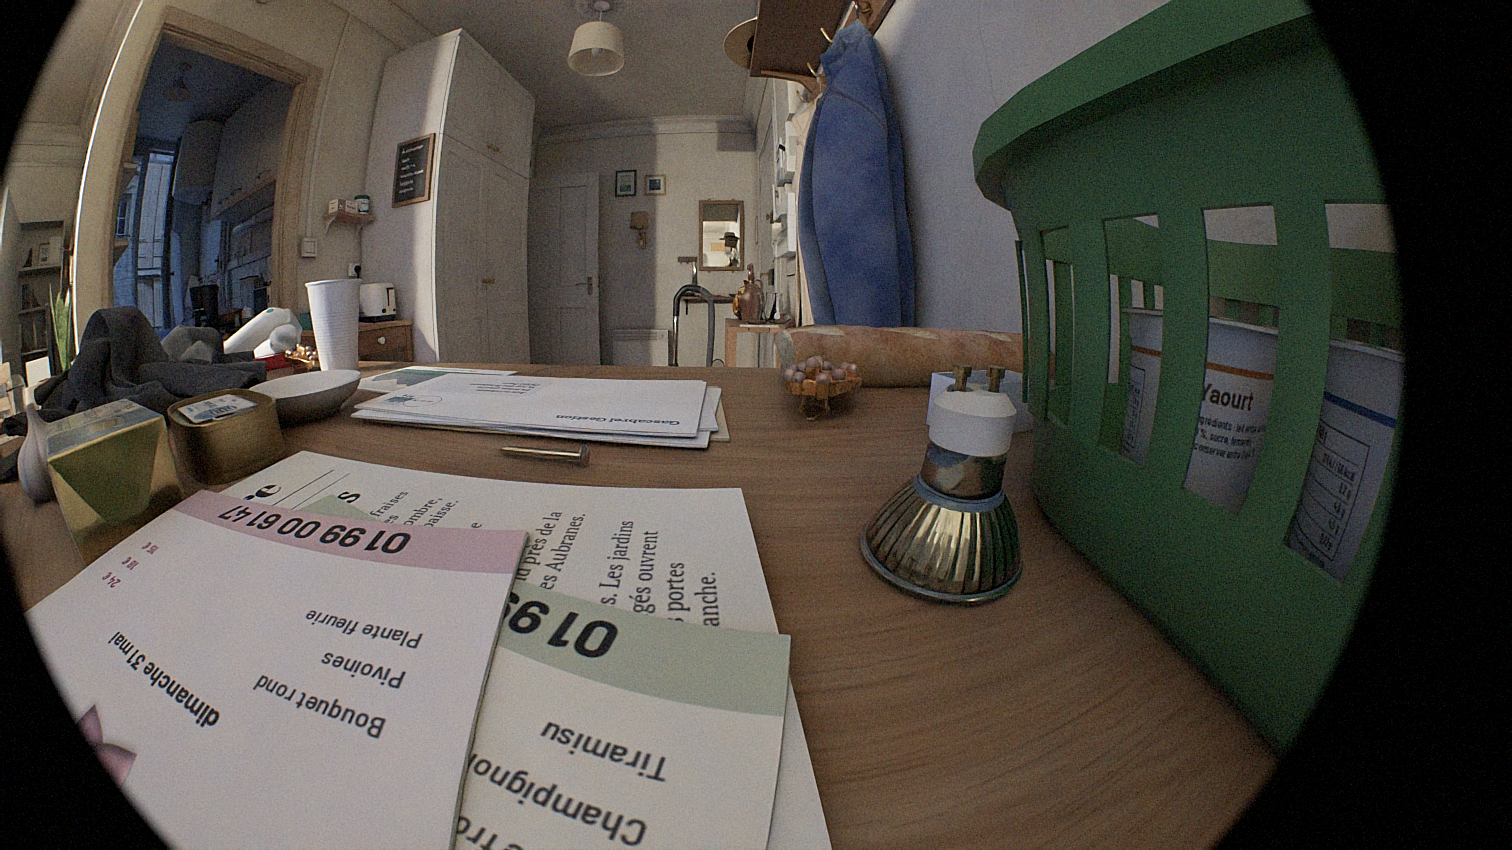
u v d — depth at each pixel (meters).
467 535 0.089
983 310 0.448
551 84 2.509
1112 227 0.127
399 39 1.393
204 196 1.316
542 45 1.961
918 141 0.575
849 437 0.191
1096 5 0.135
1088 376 0.071
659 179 3.495
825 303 0.826
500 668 0.052
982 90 0.366
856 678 0.057
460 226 1.731
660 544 0.097
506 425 0.189
